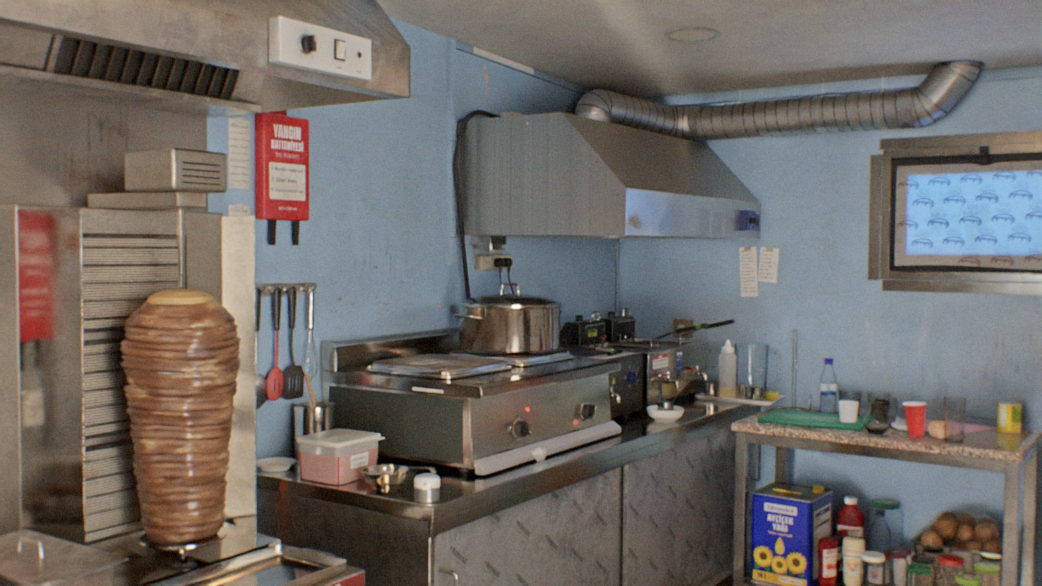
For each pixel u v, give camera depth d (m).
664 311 4.547
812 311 4.175
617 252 4.638
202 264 2.541
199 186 2.216
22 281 2.139
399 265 3.390
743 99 4.284
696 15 3.180
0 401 2.192
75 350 2.098
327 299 3.114
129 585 2.137
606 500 3.246
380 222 3.305
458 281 3.664
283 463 2.848
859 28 3.267
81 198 2.416
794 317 4.217
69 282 2.097
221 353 2.210
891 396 4.010
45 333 2.123
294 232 2.950
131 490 2.371
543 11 3.194
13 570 1.731
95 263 2.276
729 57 3.722
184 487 2.201
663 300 4.548
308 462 2.700
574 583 3.091
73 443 2.110
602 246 4.544
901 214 3.959
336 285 3.145
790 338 4.230
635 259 4.619
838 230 4.105
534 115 3.446
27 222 2.128
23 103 2.290
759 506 3.773
